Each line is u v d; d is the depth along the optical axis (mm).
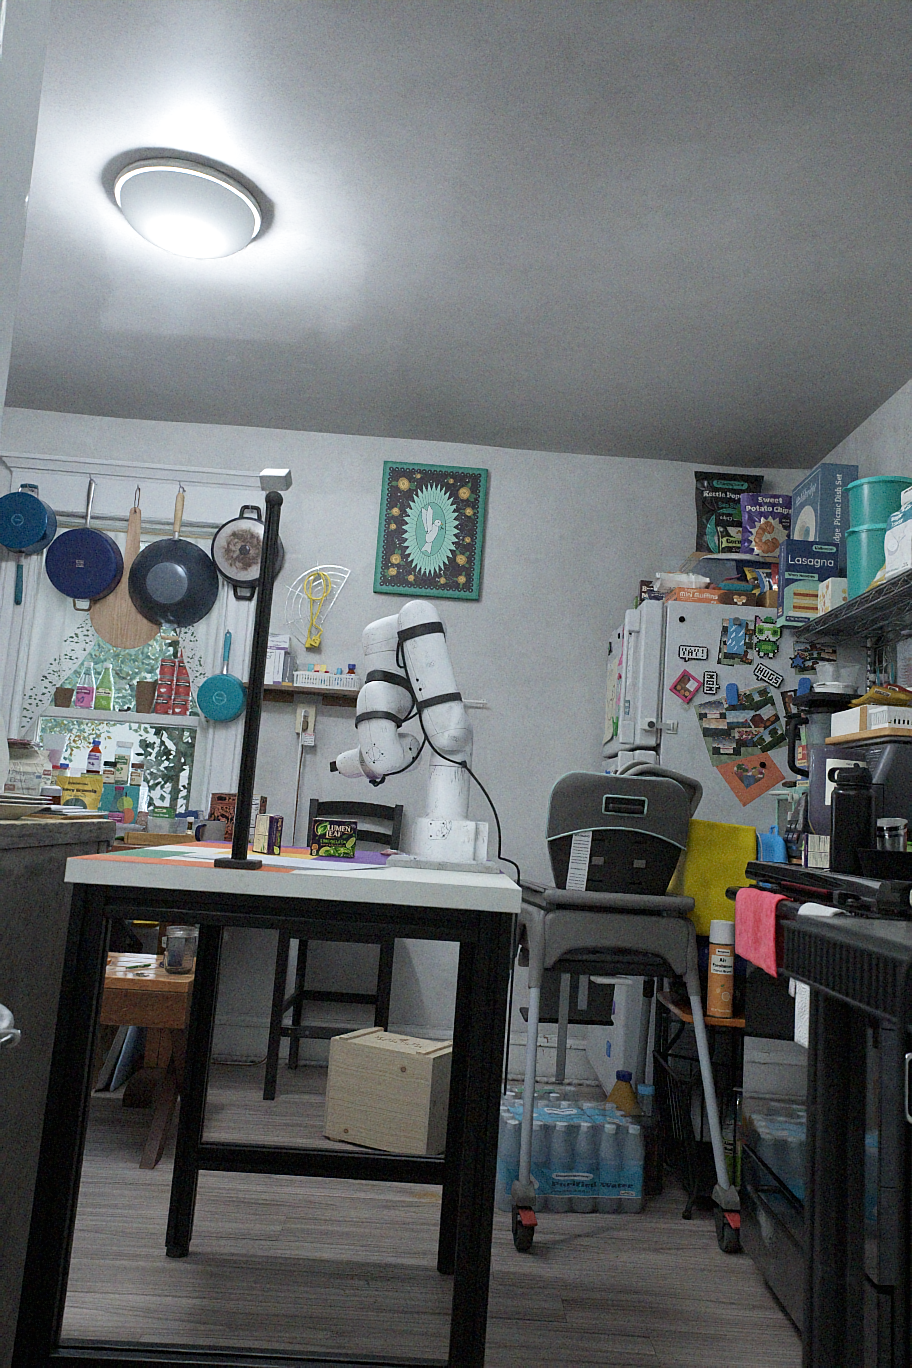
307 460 4306
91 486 4191
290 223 2769
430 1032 4024
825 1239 884
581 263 2863
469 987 2376
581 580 4270
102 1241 2341
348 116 2329
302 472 4300
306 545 4263
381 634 2006
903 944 749
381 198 2612
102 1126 3124
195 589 4121
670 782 2835
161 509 4246
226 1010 4034
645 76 2149
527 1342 2026
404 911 1525
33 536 4114
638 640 3494
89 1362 1442
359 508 4286
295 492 4289
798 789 3134
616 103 2232
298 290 3099
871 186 2456
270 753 4157
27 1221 1776
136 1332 1964
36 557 4230
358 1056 3129
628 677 3634
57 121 2424
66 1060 1498
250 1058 3983
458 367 3573
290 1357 1477
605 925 2748
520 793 4159
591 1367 1954
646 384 3610
